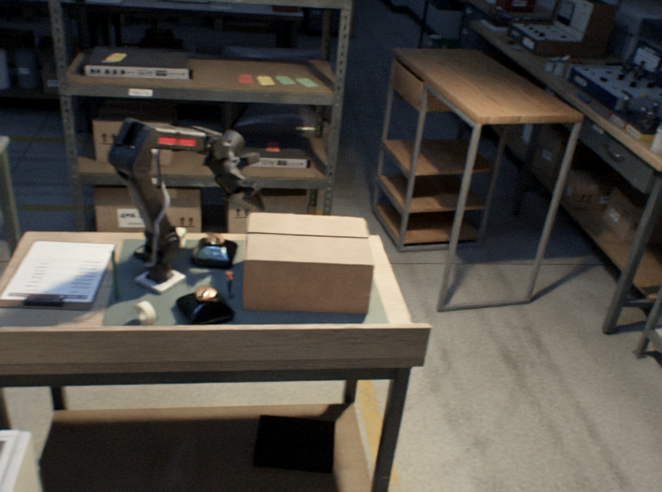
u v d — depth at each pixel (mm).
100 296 1698
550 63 3759
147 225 1664
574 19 4217
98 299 1687
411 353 1583
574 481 2419
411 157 3648
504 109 2856
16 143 4540
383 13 9219
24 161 4311
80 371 1493
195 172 3163
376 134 5237
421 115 3304
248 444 2106
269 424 2105
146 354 1491
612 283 3613
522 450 2527
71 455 2013
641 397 2839
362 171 4609
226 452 2072
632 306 3133
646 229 2908
